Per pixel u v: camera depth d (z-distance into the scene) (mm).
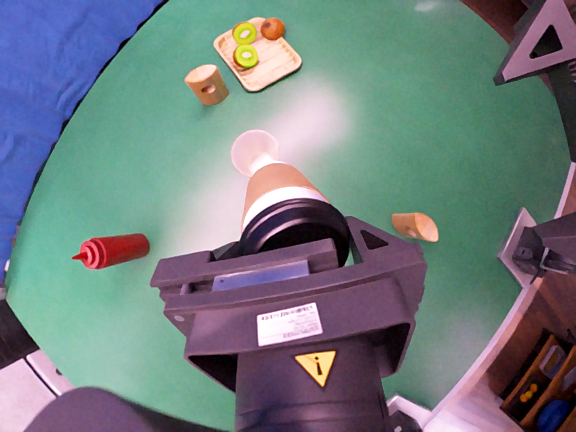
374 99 501
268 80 500
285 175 169
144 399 497
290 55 497
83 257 313
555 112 495
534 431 903
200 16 508
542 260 375
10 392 417
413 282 88
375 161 499
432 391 490
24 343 680
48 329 502
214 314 89
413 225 401
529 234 449
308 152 500
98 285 501
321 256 100
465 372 490
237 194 501
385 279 84
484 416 1265
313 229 129
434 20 502
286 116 502
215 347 77
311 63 503
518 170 495
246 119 503
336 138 500
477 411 1267
